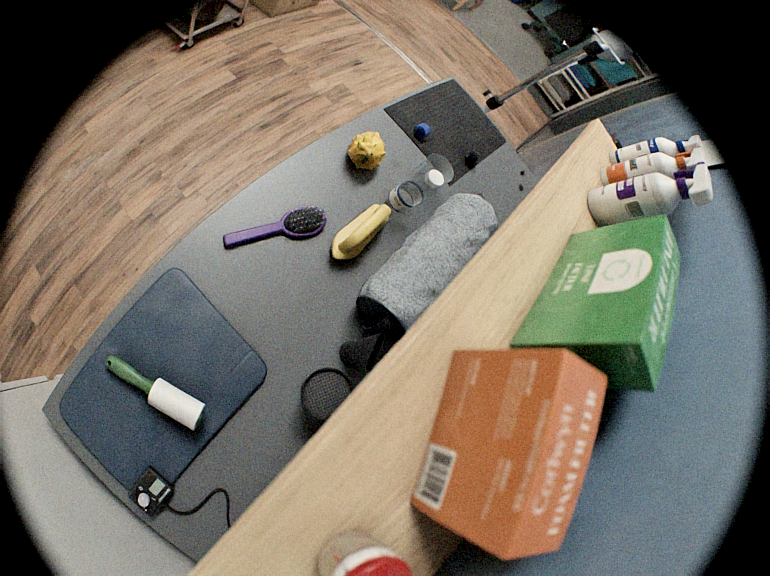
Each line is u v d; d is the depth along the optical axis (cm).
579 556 23.0
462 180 91.2
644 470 24.1
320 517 26.8
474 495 24.1
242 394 66.1
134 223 125.4
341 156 75.8
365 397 28.5
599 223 44.3
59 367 109.8
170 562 56.9
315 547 26.6
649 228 28.7
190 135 133.5
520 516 20.0
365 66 173.4
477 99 213.0
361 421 28.4
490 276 34.2
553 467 21.2
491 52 227.0
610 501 24.8
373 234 75.6
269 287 69.7
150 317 57.9
